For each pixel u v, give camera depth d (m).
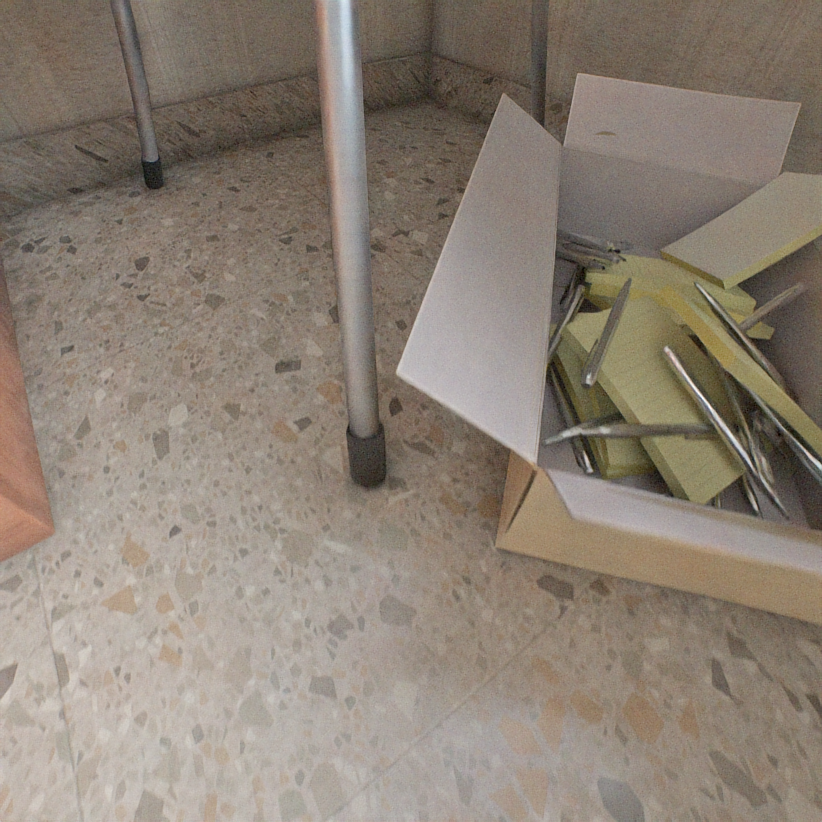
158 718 0.236
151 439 0.353
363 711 0.243
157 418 0.366
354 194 0.215
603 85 0.452
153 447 0.348
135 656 0.255
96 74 0.551
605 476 0.323
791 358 0.369
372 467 0.314
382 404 0.379
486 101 0.753
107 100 0.575
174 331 0.430
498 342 0.247
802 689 0.248
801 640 0.265
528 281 0.293
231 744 0.230
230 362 0.406
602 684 0.251
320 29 0.175
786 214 0.390
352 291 0.243
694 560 0.249
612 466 0.316
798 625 0.270
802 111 0.435
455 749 0.231
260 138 0.726
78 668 0.250
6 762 0.223
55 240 0.535
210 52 0.609
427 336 0.219
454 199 0.595
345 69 0.183
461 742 0.233
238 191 0.606
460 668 0.258
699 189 0.461
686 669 0.255
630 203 0.497
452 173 0.645
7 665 0.250
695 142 0.443
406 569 0.295
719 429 0.284
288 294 0.465
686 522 0.160
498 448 0.354
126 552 0.295
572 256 0.441
